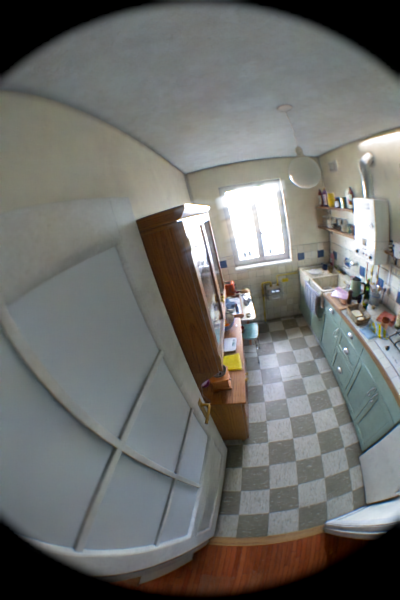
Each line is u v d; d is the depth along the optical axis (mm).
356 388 1129
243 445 1377
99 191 559
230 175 2141
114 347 407
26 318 202
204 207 1087
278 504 723
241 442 1412
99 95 319
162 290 735
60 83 146
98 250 379
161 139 962
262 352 2466
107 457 272
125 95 384
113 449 297
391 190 775
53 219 247
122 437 330
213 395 1134
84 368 304
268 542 380
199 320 779
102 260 405
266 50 162
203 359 887
